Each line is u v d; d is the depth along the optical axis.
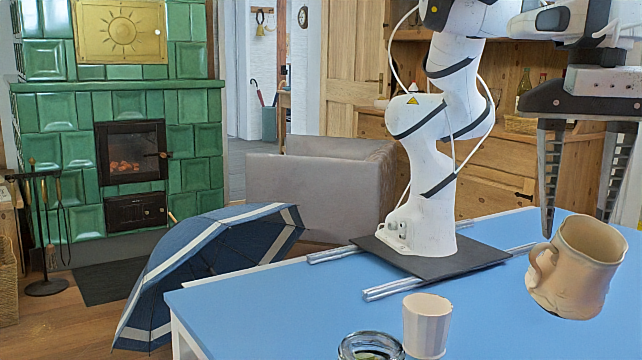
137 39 2.933
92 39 2.815
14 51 3.293
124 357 2.168
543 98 0.541
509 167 2.540
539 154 0.569
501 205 2.609
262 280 1.201
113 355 2.181
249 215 1.865
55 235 2.910
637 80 0.479
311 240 2.683
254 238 2.348
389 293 1.136
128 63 2.945
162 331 2.238
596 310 0.559
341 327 1.005
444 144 2.885
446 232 1.289
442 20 0.963
